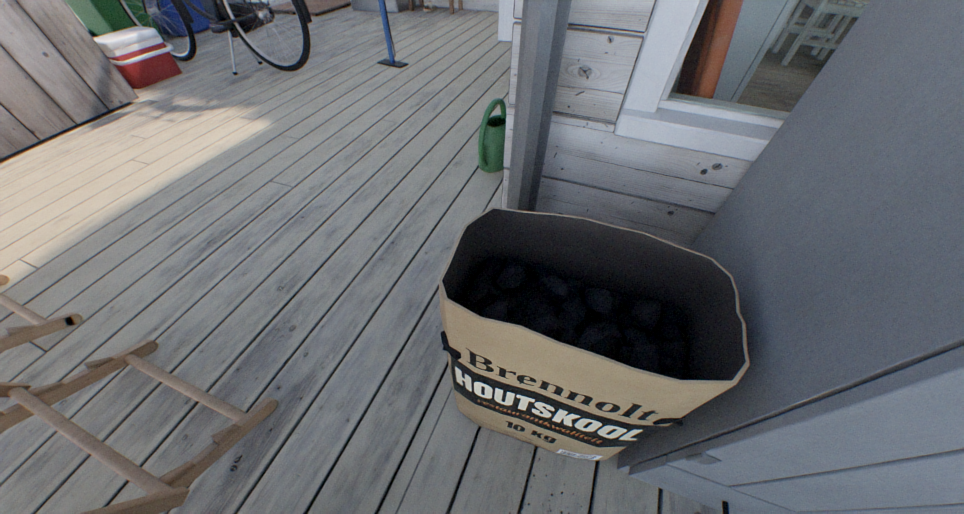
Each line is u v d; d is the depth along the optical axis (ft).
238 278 3.517
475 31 9.861
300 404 2.660
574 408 1.522
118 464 1.920
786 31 8.516
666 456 1.727
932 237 0.735
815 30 8.608
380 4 6.889
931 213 0.751
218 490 2.267
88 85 5.861
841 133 1.127
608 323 1.644
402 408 2.645
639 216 2.334
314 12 11.208
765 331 1.243
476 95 6.657
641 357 1.421
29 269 3.614
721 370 1.256
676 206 2.171
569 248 1.746
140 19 8.656
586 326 1.706
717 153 1.783
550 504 2.230
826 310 0.988
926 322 0.700
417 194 4.482
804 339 1.041
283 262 3.699
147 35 6.887
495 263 1.912
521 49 1.573
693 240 2.318
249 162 5.036
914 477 0.953
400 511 2.202
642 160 2.018
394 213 4.221
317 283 3.477
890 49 0.994
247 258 3.708
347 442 2.513
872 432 0.871
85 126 5.966
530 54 1.539
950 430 0.751
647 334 1.655
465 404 2.216
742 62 2.829
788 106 6.535
